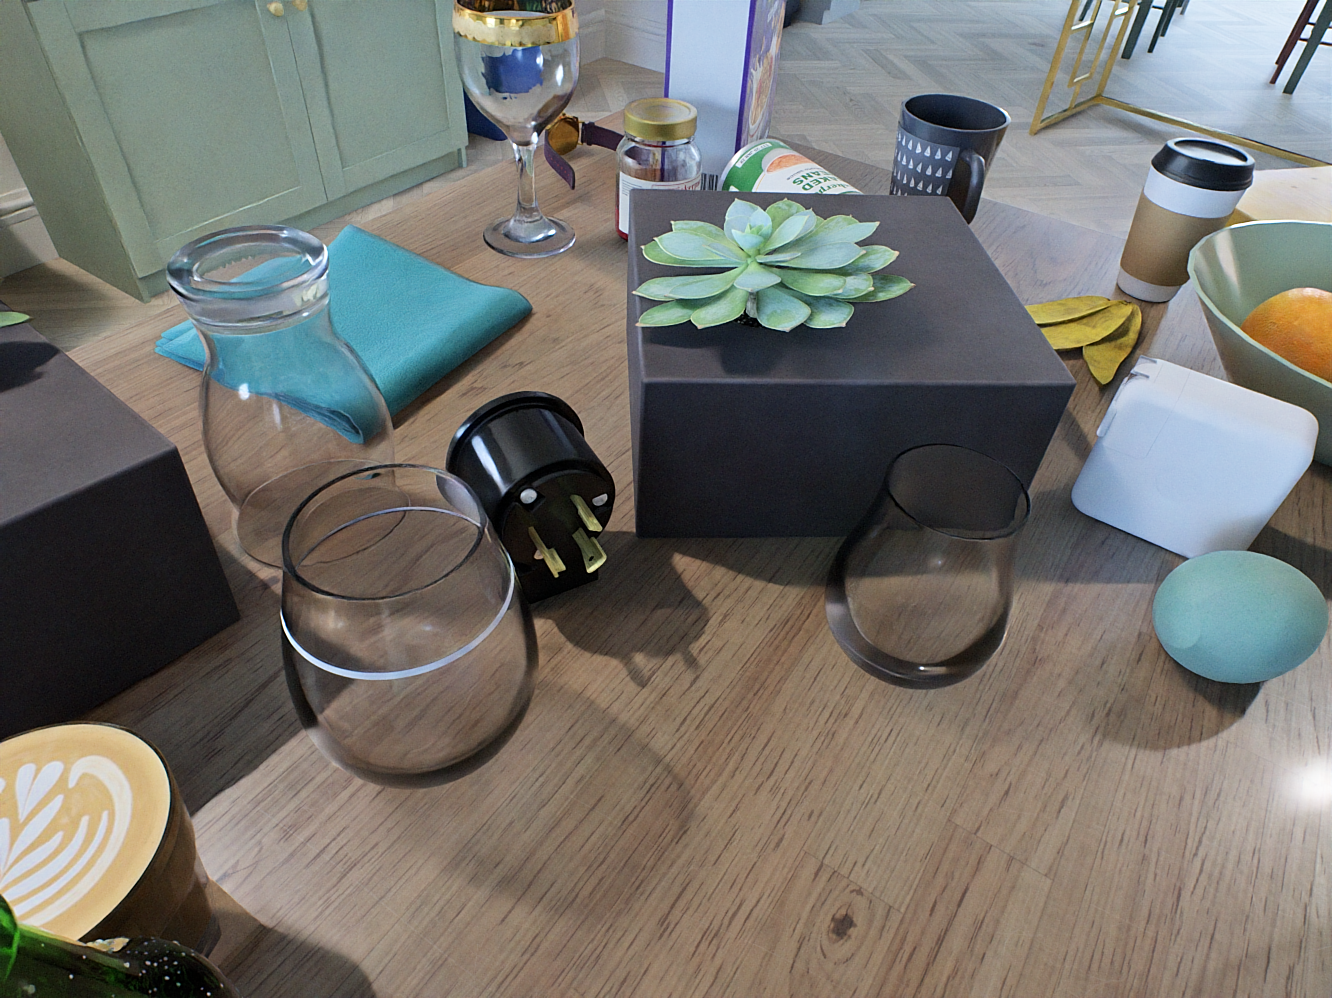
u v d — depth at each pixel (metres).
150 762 0.254
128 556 0.333
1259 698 0.393
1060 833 0.340
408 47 2.557
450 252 0.656
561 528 0.378
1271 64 4.442
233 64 2.152
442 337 0.539
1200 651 0.371
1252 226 0.592
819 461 0.416
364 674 0.268
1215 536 0.437
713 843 0.330
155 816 0.243
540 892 0.313
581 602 0.413
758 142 0.654
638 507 0.430
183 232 2.216
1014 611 0.424
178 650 0.373
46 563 0.309
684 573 0.430
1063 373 0.398
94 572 0.325
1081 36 4.638
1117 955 0.308
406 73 2.589
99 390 0.350
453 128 2.821
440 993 0.287
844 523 0.446
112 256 2.184
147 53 1.979
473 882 0.314
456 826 0.329
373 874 0.314
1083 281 0.678
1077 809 0.348
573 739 0.359
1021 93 3.879
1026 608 0.425
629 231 0.517
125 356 0.537
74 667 0.338
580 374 0.549
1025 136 3.483
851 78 3.904
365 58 2.453
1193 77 4.201
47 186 2.173
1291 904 0.325
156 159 2.093
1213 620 0.365
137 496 0.325
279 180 2.389
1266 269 0.596
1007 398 0.396
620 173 0.647
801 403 0.391
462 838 0.326
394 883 0.312
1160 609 0.387
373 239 0.625
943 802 0.347
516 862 0.320
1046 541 0.461
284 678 0.373
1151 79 4.140
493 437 0.373
